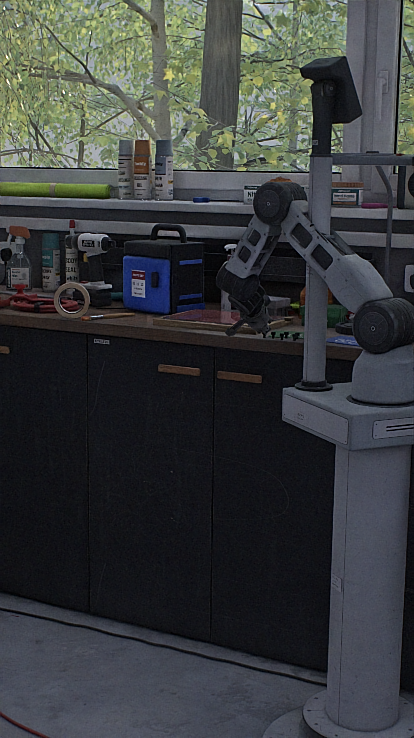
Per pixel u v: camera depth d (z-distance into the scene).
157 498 3.263
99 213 3.937
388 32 3.464
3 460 3.530
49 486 3.455
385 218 3.397
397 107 3.529
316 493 3.005
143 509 3.294
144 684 3.010
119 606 3.398
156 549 3.295
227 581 3.191
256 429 3.063
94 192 3.984
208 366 3.105
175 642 3.276
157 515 3.273
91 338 3.285
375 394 2.377
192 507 3.208
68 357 3.337
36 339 3.385
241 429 3.086
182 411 3.171
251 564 3.142
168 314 3.423
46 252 3.952
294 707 2.893
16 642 3.261
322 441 2.971
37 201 4.024
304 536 3.045
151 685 3.004
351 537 2.429
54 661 3.141
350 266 2.401
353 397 2.428
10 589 3.605
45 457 3.444
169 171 3.853
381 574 2.429
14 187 4.132
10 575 3.595
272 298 3.413
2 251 4.088
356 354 2.865
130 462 3.289
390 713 2.514
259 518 3.105
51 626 3.377
